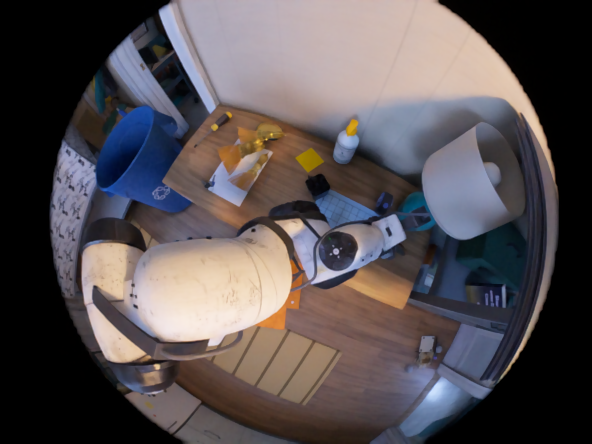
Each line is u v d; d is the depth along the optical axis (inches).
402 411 40.31
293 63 16.89
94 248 4.32
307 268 15.65
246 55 17.45
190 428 21.76
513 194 9.84
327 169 26.19
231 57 18.30
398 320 50.06
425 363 44.01
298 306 50.93
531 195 5.21
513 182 9.78
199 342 5.54
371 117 19.88
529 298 3.40
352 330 49.70
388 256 18.96
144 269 4.38
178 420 22.64
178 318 4.29
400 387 43.87
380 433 37.08
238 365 46.34
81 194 26.72
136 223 55.73
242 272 6.51
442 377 43.24
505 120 8.51
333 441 37.13
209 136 27.58
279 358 47.43
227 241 7.44
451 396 39.05
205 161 26.54
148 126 39.24
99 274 4.02
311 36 12.63
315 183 23.36
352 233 12.49
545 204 3.61
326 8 8.95
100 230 4.76
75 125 30.40
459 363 36.72
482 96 8.80
